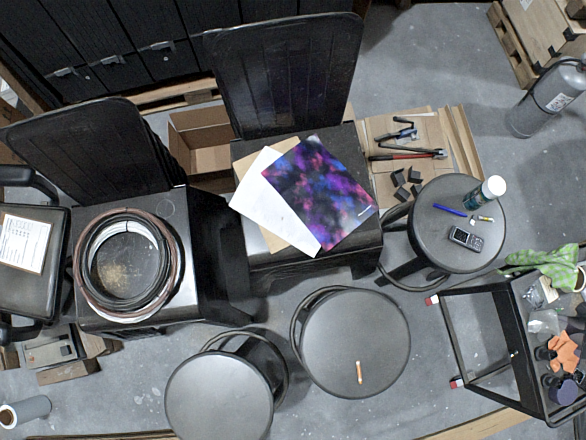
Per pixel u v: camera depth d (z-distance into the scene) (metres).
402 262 1.895
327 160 1.100
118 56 1.579
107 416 1.699
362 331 1.098
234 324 1.326
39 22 1.236
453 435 1.651
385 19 2.248
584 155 2.046
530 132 1.972
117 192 1.057
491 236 1.164
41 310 1.361
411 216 1.195
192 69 1.829
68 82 1.657
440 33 2.230
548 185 1.996
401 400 1.735
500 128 2.075
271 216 1.057
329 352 1.084
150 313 1.003
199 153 2.021
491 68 2.175
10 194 1.974
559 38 1.683
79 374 1.606
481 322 1.821
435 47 2.202
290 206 1.056
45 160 0.858
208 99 2.071
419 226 1.172
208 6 1.429
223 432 1.026
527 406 1.091
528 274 1.094
